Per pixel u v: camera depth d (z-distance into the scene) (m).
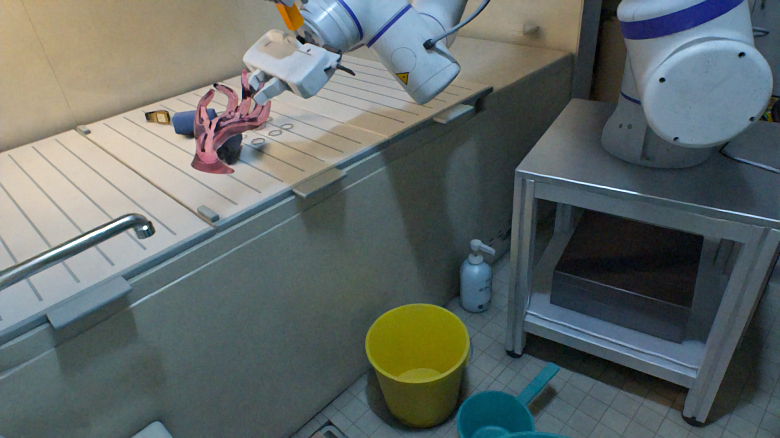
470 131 1.215
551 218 1.726
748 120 0.692
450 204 1.258
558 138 1.066
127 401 0.777
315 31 0.773
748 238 0.806
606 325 1.109
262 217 0.852
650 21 0.680
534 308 1.169
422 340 1.192
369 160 0.996
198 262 0.791
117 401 0.765
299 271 0.954
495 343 1.283
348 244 1.030
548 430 1.071
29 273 0.540
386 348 1.158
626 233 1.215
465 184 1.278
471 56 1.511
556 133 1.087
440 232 1.267
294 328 0.996
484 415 1.072
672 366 1.018
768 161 0.920
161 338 0.784
